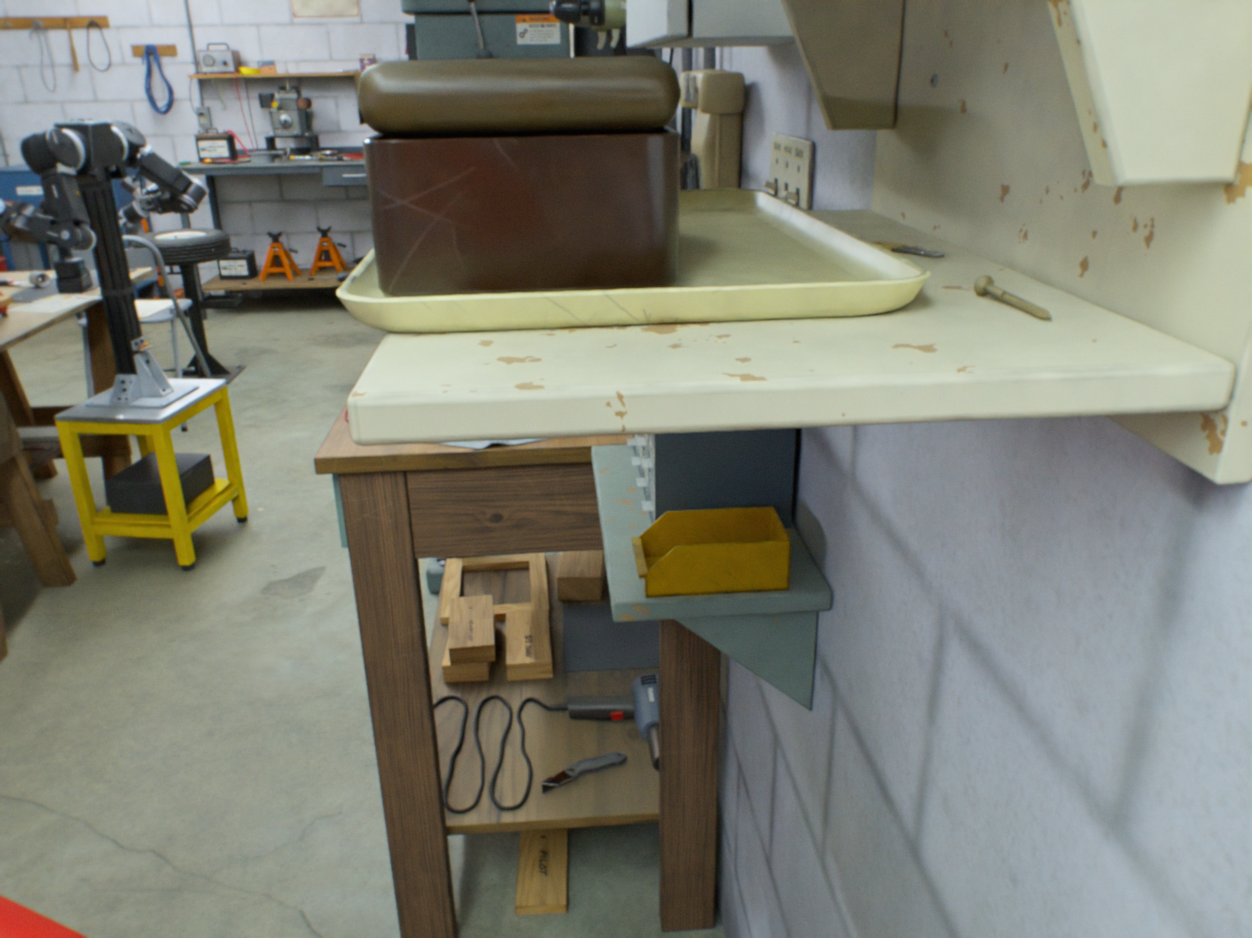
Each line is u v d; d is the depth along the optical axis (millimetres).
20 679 2369
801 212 574
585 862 1790
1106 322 380
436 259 403
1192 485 378
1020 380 324
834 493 869
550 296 372
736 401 319
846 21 614
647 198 400
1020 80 471
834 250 499
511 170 392
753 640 944
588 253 407
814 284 380
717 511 933
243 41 5859
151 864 1804
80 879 1773
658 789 1644
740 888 1458
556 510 1337
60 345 5354
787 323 387
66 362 5029
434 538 1340
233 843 1849
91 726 2192
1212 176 324
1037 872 518
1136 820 425
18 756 2099
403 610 1377
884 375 322
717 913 1676
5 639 2462
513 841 1842
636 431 321
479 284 408
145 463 2997
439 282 407
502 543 1350
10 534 3129
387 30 5894
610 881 1747
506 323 379
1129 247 388
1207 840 378
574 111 387
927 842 678
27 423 3429
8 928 84
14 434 2522
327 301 6279
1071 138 428
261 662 2420
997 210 501
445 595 2230
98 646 2501
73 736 2160
